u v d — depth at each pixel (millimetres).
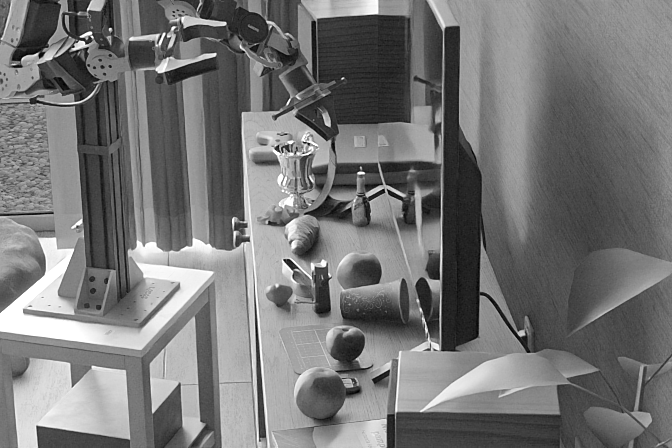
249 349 4178
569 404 3095
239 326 4297
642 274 1279
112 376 3497
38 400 3944
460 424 2097
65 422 3319
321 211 3472
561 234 3107
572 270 3022
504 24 3630
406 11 2909
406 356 2236
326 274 3006
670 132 2330
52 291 3321
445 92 2484
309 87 3368
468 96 4191
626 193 2597
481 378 1476
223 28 2830
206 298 3400
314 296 3014
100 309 3227
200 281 3382
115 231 3224
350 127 3796
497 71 3744
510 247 3664
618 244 2662
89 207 3220
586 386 2942
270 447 2589
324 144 3701
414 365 2212
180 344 4206
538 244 3338
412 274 2979
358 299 2968
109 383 3469
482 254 3266
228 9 3334
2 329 3189
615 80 2640
